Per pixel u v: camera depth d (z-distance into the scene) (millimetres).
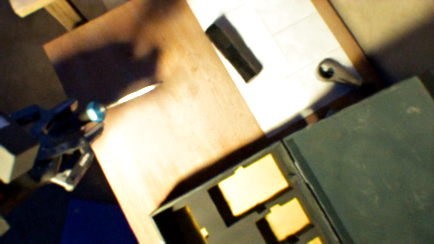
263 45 600
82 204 1330
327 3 616
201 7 613
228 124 574
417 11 447
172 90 584
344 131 371
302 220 536
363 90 585
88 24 606
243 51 597
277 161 529
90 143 413
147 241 538
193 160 562
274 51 598
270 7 613
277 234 532
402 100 282
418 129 280
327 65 582
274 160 549
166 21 608
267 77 589
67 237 1306
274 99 582
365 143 349
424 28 450
